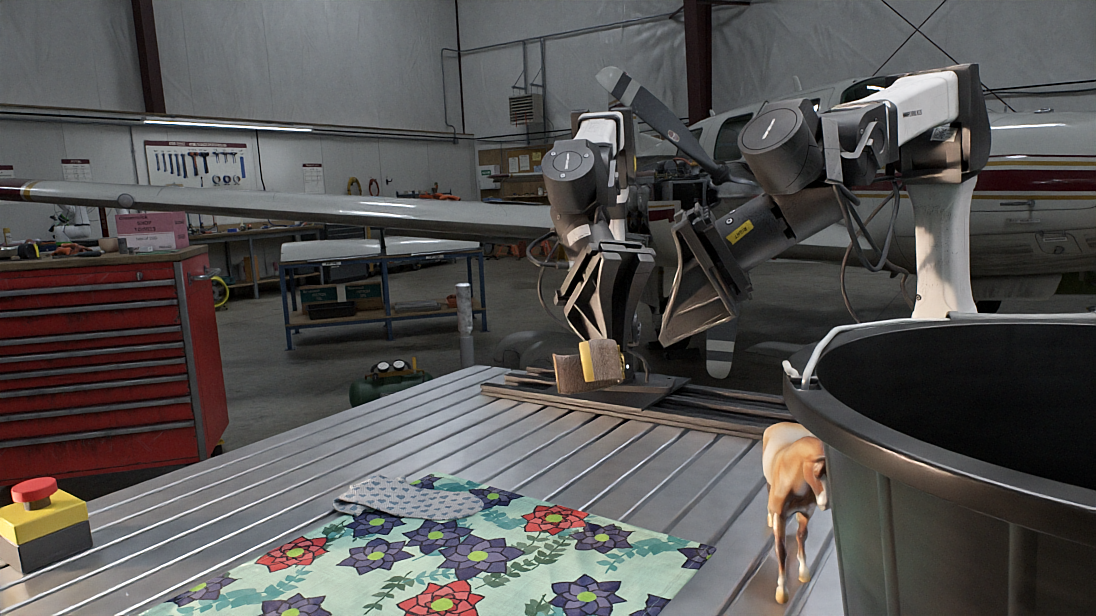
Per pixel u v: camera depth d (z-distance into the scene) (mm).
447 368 5234
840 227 4659
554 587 649
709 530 746
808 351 408
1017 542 238
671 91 11688
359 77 11855
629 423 1095
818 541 713
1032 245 3540
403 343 6190
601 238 757
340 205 4076
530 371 1399
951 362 463
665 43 11621
